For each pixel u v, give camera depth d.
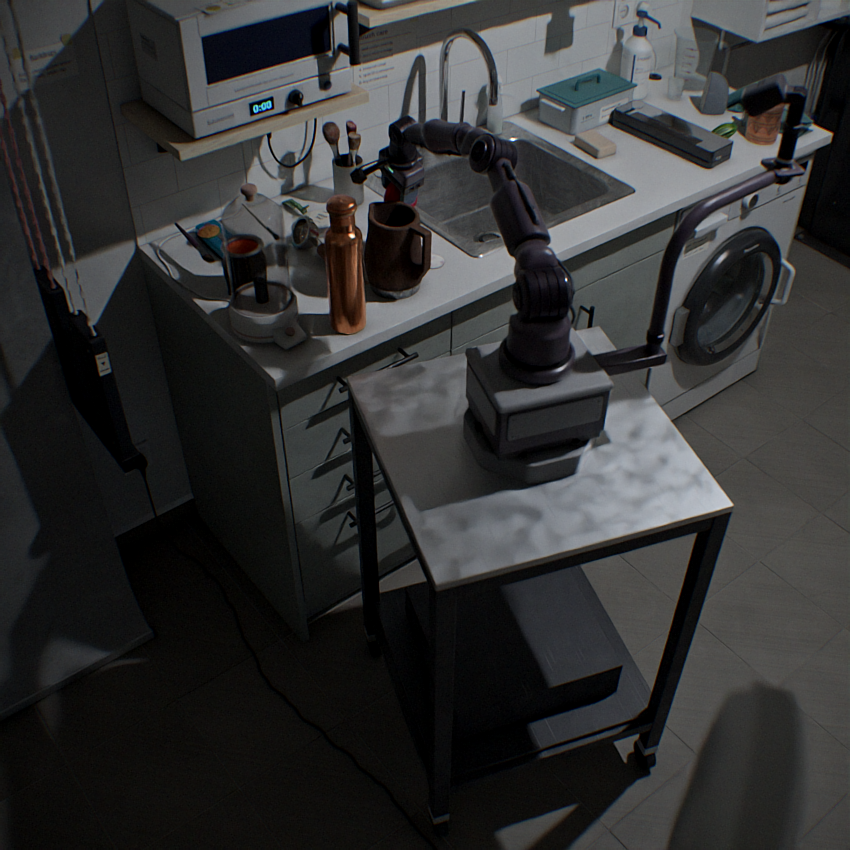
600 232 2.340
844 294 3.770
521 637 2.189
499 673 2.119
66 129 2.010
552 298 1.577
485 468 1.761
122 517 2.709
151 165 2.177
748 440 3.148
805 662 2.527
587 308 2.541
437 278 2.184
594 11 2.781
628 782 2.276
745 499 2.955
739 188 1.631
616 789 2.263
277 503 2.231
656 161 2.616
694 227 1.590
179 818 2.192
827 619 2.627
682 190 2.501
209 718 2.385
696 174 2.568
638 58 2.814
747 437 3.158
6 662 2.347
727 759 0.491
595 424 1.727
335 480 2.273
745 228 2.833
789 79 3.621
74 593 2.387
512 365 1.663
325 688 2.456
